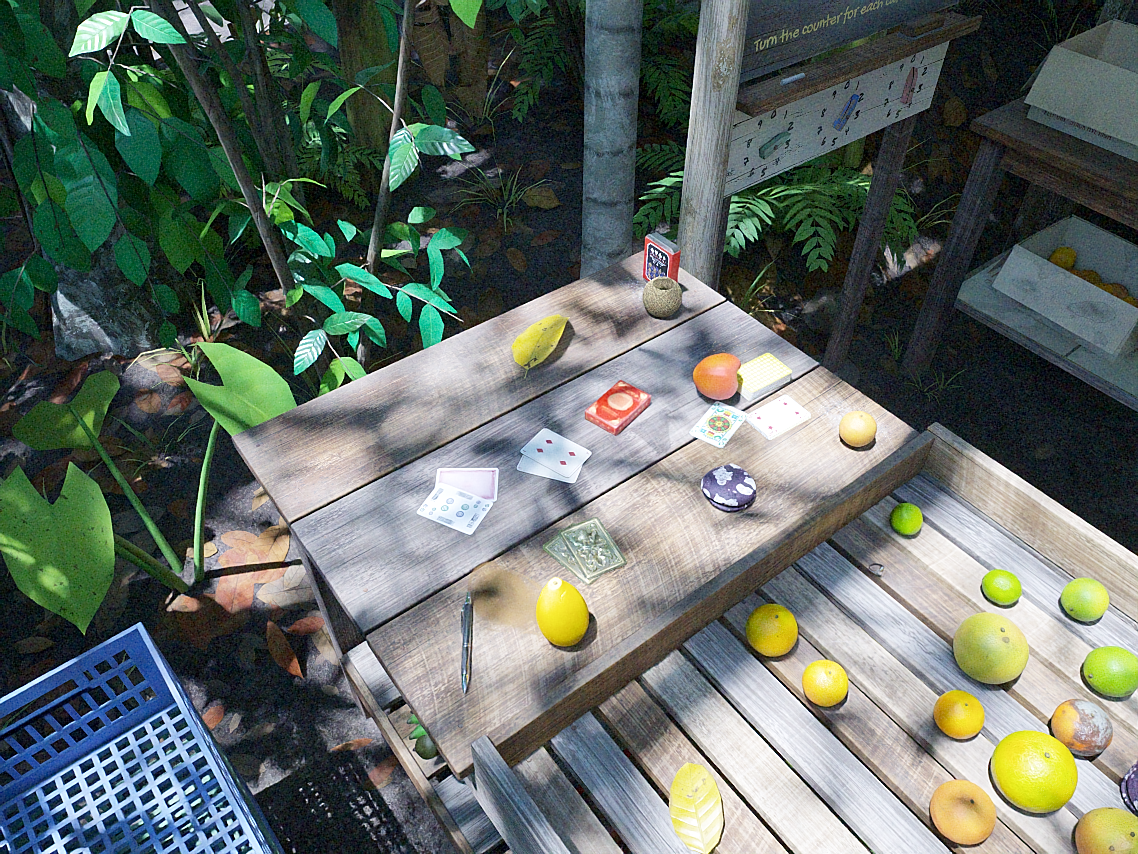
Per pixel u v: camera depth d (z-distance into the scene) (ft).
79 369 7.731
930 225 9.959
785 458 4.158
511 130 9.813
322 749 5.930
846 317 8.004
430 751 4.395
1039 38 11.226
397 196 9.071
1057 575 3.787
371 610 3.559
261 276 8.356
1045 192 8.679
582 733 3.282
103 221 5.861
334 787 5.748
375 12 8.019
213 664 6.292
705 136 5.080
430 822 5.590
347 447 4.200
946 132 10.467
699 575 3.684
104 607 6.363
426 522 3.880
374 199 9.068
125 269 5.832
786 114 5.604
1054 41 11.268
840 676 3.277
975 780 3.157
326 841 5.508
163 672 4.026
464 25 7.370
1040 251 8.031
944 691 3.407
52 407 5.691
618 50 6.312
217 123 4.863
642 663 3.392
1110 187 6.177
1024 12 11.292
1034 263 7.546
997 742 3.284
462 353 4.690
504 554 3.761
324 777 5.795
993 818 2.907
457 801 4.752
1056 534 3.739
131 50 8.270
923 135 10.324
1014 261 7.673
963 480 4.027
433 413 4.365
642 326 4.853
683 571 3.699
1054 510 3.706
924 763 3.201
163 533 6.699
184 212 6.032
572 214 8.733
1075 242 8.059
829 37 5.457
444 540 3.810
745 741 3.260
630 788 3.136
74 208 5.770
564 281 8.353
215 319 8.003
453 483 4.040
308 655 6.434
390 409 4.385
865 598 3.704
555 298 5.034
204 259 6.350
